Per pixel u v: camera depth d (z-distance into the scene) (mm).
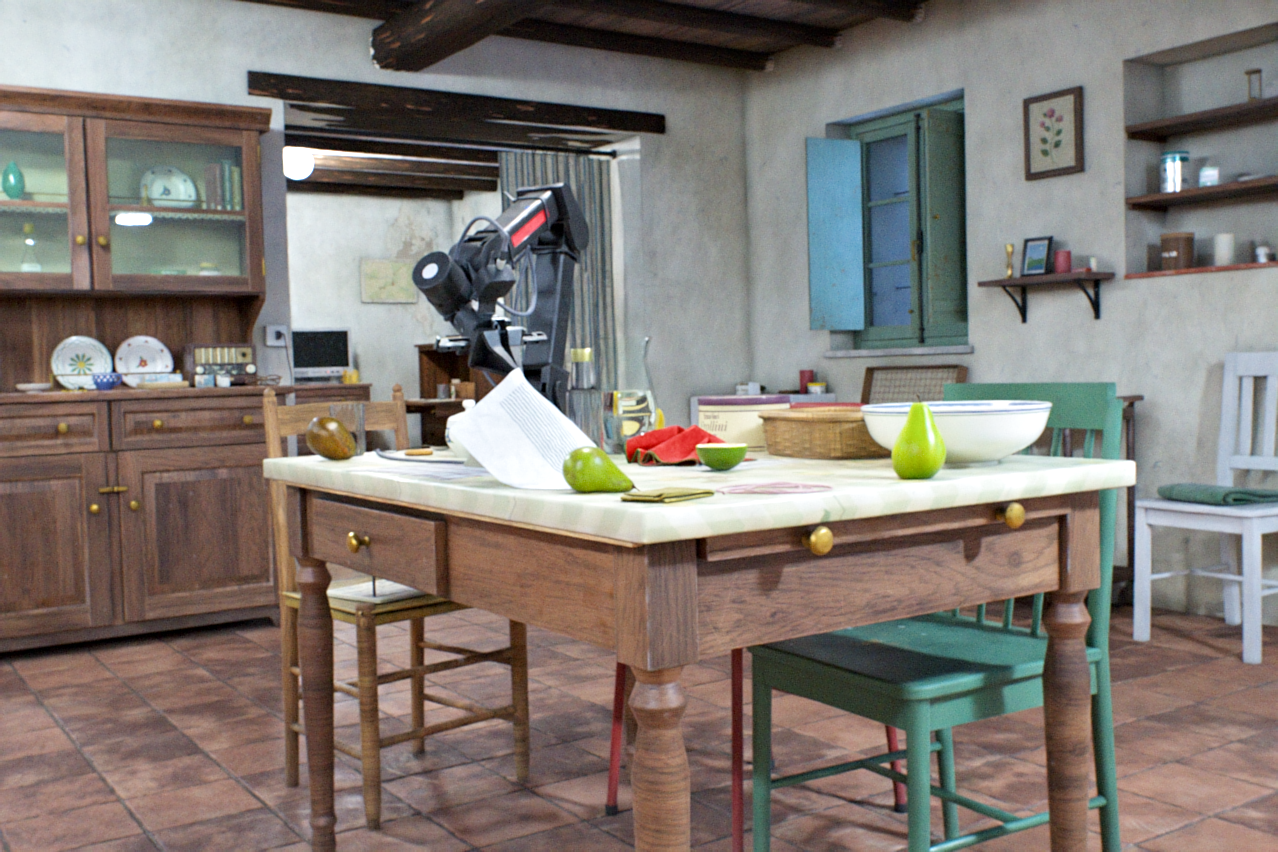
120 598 4420
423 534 1877
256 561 4661
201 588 4560
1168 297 4539
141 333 4857
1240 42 4436
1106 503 2041
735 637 1487
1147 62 4699
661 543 1408
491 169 8130
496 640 4391
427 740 3212
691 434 2016
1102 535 2040
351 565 2128
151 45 4876
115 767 3062
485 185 8687
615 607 1454
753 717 2174
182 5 4936
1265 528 3788
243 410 4630
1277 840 2396
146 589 4450
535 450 1696
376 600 2672
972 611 4663
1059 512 1767
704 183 6342
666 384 6238
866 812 2608
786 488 1557
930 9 5405
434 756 3076
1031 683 1963
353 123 5649
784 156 6233
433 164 7903
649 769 1427
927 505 1580
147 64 4869
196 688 3827
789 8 5460
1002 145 5122
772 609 1517
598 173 6247
